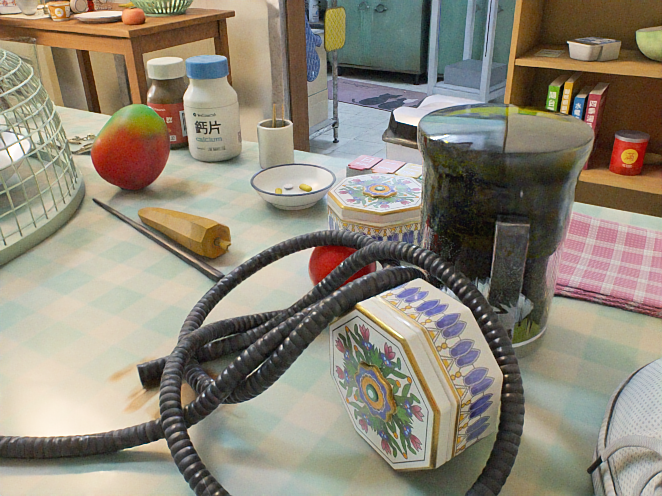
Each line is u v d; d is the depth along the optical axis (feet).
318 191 1.855
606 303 1.415
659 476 0.778
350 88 13.435
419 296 0.961
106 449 1.023
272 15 7.464
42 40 6.935
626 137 5.394
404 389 0.895
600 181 5.478
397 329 0.885
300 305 1.302
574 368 1.220
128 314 1.418
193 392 1.176
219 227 1.613
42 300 1.478
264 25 7.633
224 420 1.108
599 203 6.451
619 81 5.864
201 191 2.067
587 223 1.672
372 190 1.671
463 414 0.883
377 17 13.190
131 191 2.078
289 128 2.161
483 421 0.927
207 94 2.204
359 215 1.582
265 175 2.021
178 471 1.007
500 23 12.058
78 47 6.672
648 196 6.168
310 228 1.801
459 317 0.917
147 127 1.966
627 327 1.338
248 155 2.383
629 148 5.405
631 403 0.960
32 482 0.992
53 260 1.655
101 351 1.296
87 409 1.140
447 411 0.854
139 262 1.637
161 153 2.009
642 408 0.930
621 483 0.865
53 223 1.801
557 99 5.508
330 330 1.039
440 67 13.126
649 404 0.929
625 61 5.242
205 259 1.645
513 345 1.221
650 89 5.757
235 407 1.138
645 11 5.515
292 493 0.964
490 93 11.051
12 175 2.064
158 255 1.670
